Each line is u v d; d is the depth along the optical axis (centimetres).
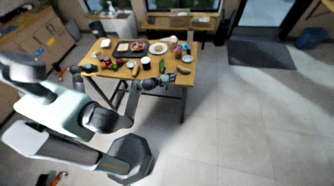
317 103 186.9
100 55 130.5
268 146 162.7
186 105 205.9
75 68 95.1
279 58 240.6
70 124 53.1
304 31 235.3
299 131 168.7
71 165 173.0
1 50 199.2
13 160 184.3
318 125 170.5
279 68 227.8
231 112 192.1
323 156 151.4
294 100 192.9
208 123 186.3
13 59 40.3
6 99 212.0
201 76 235.6
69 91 59.0
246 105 195.9
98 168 86.1
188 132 182.0
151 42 148.5
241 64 241.5
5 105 211.8
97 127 52.8
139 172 139.1
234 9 231.1
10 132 54.1
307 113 180.5
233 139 171.2
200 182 149.2
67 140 62.9
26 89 47.7
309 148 157.2
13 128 55.0
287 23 252.2
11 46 209.6
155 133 185.8
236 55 255.8
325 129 167.0
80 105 55.5
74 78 95.8
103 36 314.8
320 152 153.8
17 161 183.0
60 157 58.9
